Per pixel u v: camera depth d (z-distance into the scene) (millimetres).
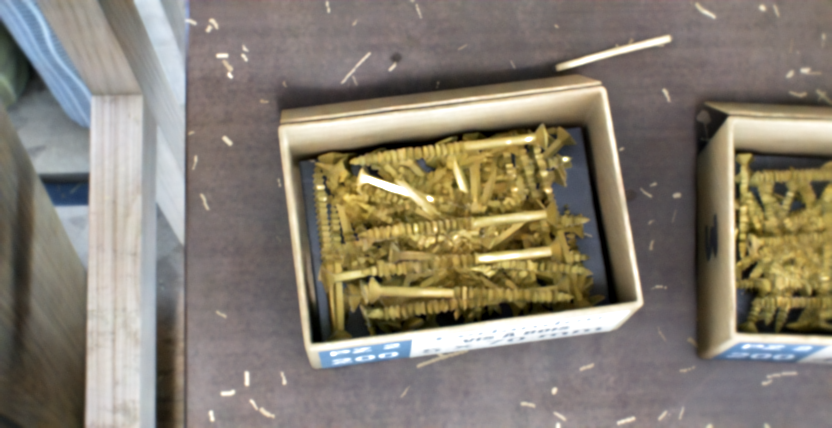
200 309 554
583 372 553
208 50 578
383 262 536
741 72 583
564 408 550
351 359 534
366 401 548
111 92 870
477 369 552
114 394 833
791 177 535
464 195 540
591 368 553
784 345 513
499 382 551
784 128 529
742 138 543
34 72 1368
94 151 866
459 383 551
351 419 546
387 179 540
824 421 551
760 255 535
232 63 577
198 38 579
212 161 567
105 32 772
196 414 545
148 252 882
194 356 550
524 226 537
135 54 849
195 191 565
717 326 524
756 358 547
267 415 546
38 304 972
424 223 527
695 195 570
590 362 554
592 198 548
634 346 556
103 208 858
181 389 1294
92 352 838
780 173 535
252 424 545
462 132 551
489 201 540
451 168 541
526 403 550
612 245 538
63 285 1120
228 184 566
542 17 585
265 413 546
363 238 526
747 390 553
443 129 544
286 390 548
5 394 825
